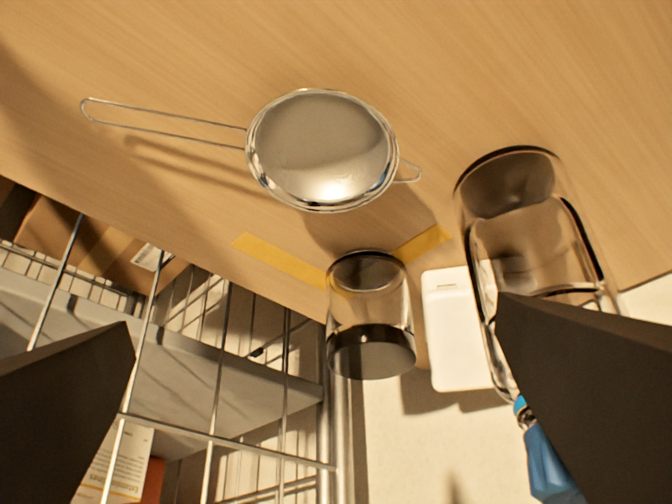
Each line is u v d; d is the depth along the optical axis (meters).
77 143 0.270
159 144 0.271
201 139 0.251
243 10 0.212
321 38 0.222
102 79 0.239
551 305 0.084
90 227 0.880
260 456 0.678
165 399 0.518
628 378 0.062
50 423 0.078
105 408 0.092
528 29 0.218
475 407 0.457
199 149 0.274
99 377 0.091
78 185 0.296
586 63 0.230
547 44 0.223
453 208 0.311
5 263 1.171
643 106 0.249
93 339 0.090
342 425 0.493
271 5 0.210
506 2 0.208
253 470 0.677
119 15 0.213
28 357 0.078
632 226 0.324
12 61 0.231
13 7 0.211
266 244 0.340
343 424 0.493
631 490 0.064
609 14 0.212
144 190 0.299
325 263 0.358
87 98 0.237
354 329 0.307
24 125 0.260
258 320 0.837
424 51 0.227
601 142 0.268
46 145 0.271
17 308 0.372
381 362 0.323
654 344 0.058
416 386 0.521
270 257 0.352
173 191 0.300
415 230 0.328
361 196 0.273
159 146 0.272
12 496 0.070
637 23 0.215
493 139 0.267
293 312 0.763
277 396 0.509
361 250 0.346
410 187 0.297
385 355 0.315
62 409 0.081
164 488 0.849
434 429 0.482
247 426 0.586
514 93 0.244
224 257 0.353
